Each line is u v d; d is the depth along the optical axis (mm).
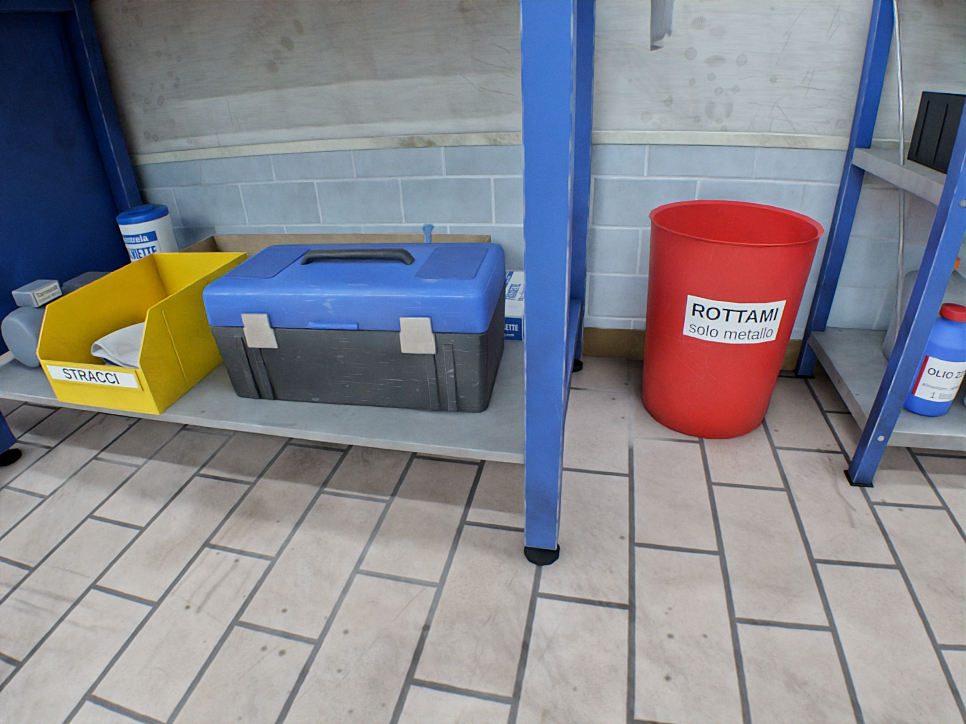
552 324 554
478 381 709
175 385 804
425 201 1141
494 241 1151
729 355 854
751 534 756
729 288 798
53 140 1056
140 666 618
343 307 686
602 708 560
